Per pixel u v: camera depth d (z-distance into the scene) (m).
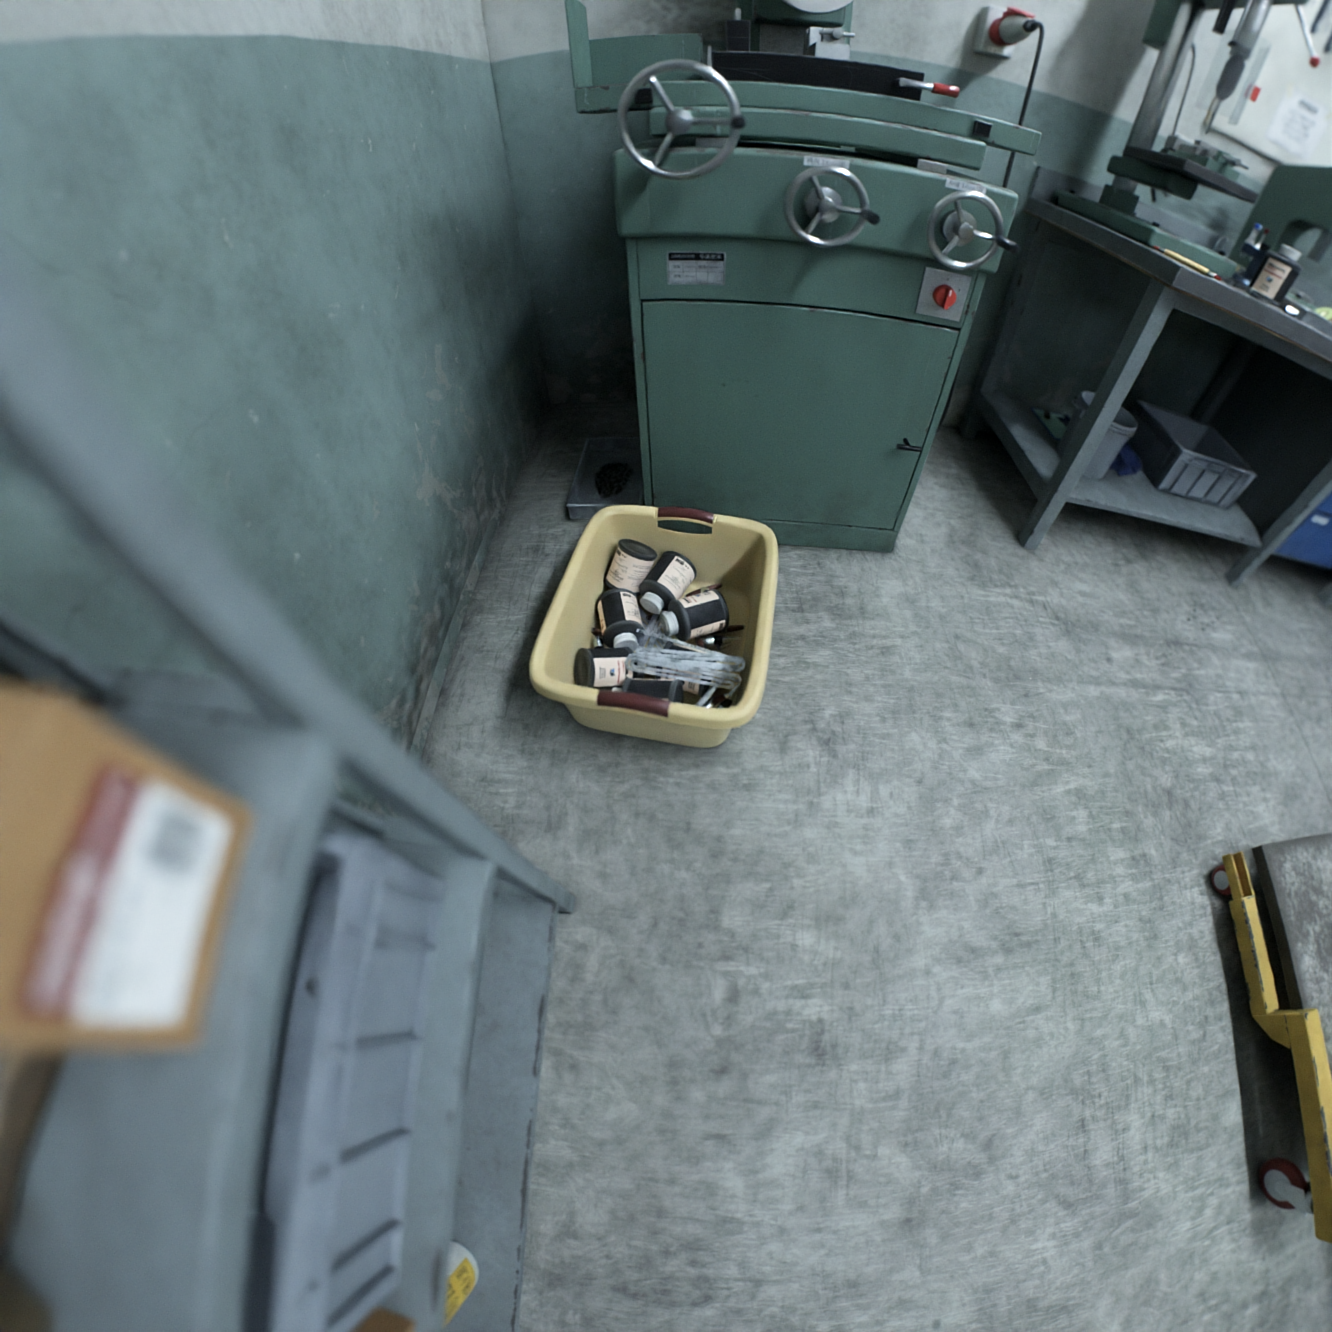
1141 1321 0.333
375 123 0.513
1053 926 0.765
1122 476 1.195
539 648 0.903
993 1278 0.443
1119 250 0.670
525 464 1.527
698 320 0.812
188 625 0.161
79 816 0.116
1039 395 1.438
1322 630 1.100
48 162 0.159
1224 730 0.938
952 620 1.150
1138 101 0.592
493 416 1.251
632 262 0.724
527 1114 0.561
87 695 0.256
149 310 0.305
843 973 0.770
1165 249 0.594
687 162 0.559
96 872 0.120
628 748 1.012
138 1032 0.122
